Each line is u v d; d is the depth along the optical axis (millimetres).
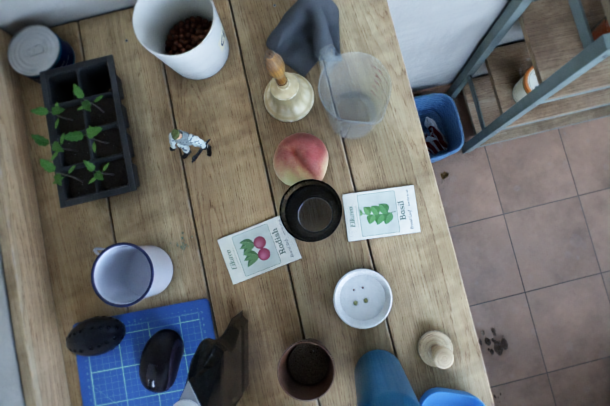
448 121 1447
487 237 1466
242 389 555
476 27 1052
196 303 605
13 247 558
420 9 897
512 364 1418
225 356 458
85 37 655
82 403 594
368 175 626
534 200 1478
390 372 485
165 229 620
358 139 632
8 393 517
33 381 537
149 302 609
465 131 1508
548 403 1402
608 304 1435
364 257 612
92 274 535
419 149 629
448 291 606
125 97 644
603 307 1434
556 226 1467
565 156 1494
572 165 1490
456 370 593
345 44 648
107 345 556
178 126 637
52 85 604
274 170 586
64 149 567
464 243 1465
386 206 617
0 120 588
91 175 590
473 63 1217
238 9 657
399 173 625
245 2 658
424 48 1107
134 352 598
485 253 1460
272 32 626
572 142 1499
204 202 624
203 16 634
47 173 632
